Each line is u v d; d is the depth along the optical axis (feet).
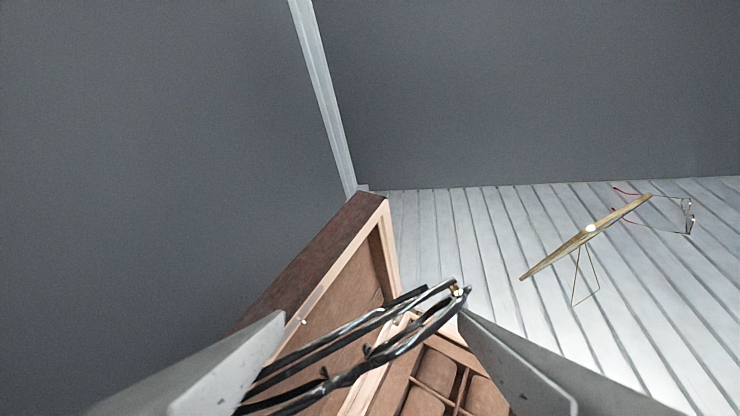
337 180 2.642
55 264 0.613
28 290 0.570
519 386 0.248
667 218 2.029
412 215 2.551
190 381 0.214
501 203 2.468
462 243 2.182
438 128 2.332
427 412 1.204
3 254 0.538
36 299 0.582
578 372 0.215
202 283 1.014
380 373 1.311
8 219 0.546
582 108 2.038
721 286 1.587
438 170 2.642
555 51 1.812
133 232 0.779
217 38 1.126
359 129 2.457
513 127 2.224
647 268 1.750
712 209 2.011
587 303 1.647
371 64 2.049
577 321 1.601
